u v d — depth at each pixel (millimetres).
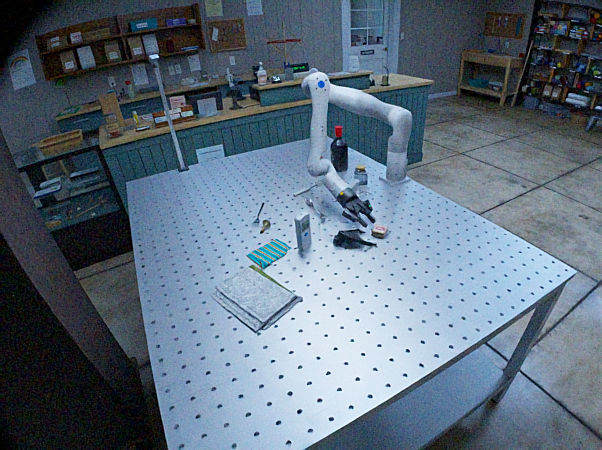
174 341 878
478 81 6553
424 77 6341
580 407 1476
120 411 1156
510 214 2932
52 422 1009
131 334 1963
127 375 1341
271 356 832
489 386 1370
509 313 915
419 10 5504
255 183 1662
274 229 1310
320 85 1218
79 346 946
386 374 780
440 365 793
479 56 6183
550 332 1860
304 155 1951
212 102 2488
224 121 2528
